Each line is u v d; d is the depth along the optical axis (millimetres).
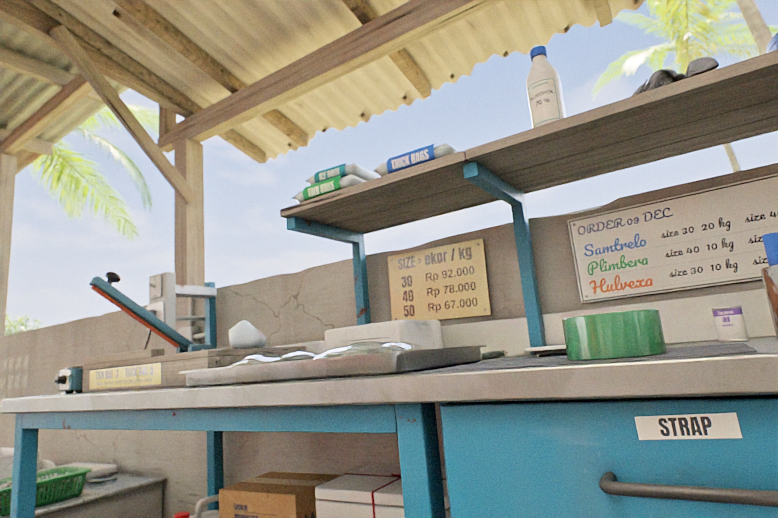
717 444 456
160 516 1889
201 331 1909
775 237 640
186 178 2121
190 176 2139
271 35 1881
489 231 1300
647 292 1070
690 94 779
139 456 2038
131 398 944
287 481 1319
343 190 1130
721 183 1027
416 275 1395
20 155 3791
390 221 1364
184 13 1789
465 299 1304
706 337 982
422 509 613
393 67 1990
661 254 1064
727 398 458
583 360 547
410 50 1899
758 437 441
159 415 931
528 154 968
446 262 1347
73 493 1700
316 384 697
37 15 1734
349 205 1191
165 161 2014
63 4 1799
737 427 449
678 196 1058
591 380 500
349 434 1472
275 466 1621
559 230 1198
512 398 542
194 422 873
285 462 1599
